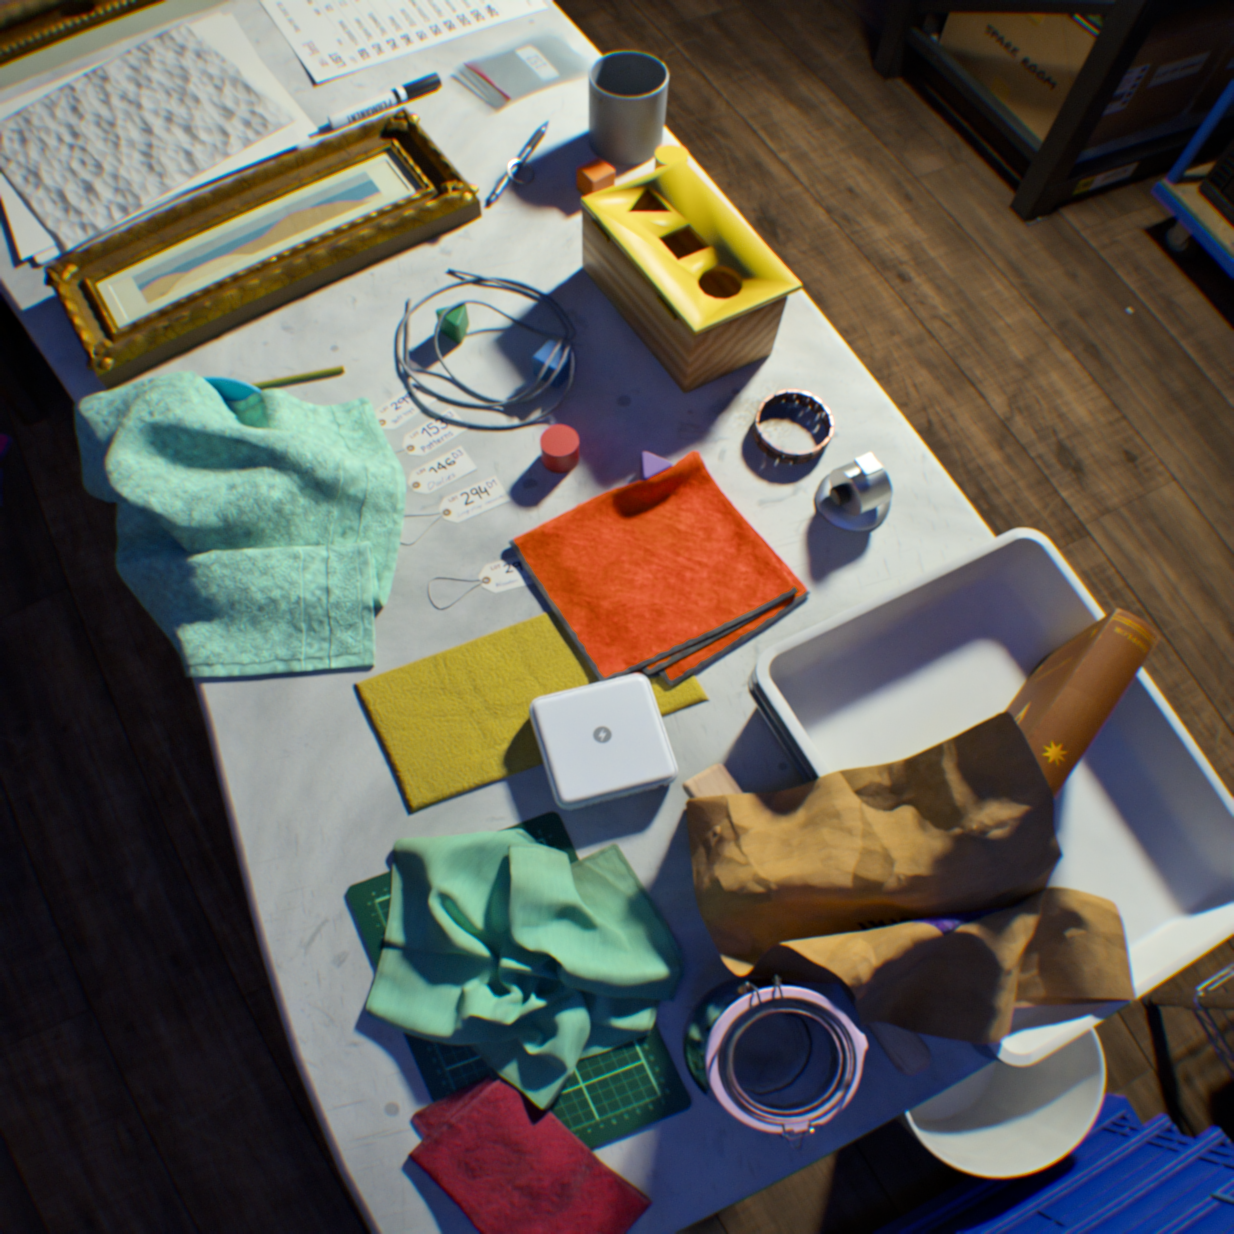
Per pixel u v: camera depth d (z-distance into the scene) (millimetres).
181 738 1585
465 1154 720
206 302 931
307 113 1076
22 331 1848
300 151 992
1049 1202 1097
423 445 930
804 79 2089
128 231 959
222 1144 1380
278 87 1085
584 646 860
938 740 799
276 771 828
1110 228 1965
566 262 1003
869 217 1954
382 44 1116
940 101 2077
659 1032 761
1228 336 1880
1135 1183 1014
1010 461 1770
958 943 648
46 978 1453
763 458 930
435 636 869
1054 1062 1264
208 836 1534
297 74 1099
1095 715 662
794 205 1960
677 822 819
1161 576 1700
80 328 922
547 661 861
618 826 817
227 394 895
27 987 1447
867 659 821
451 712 845
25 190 1032
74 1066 1410
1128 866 765
